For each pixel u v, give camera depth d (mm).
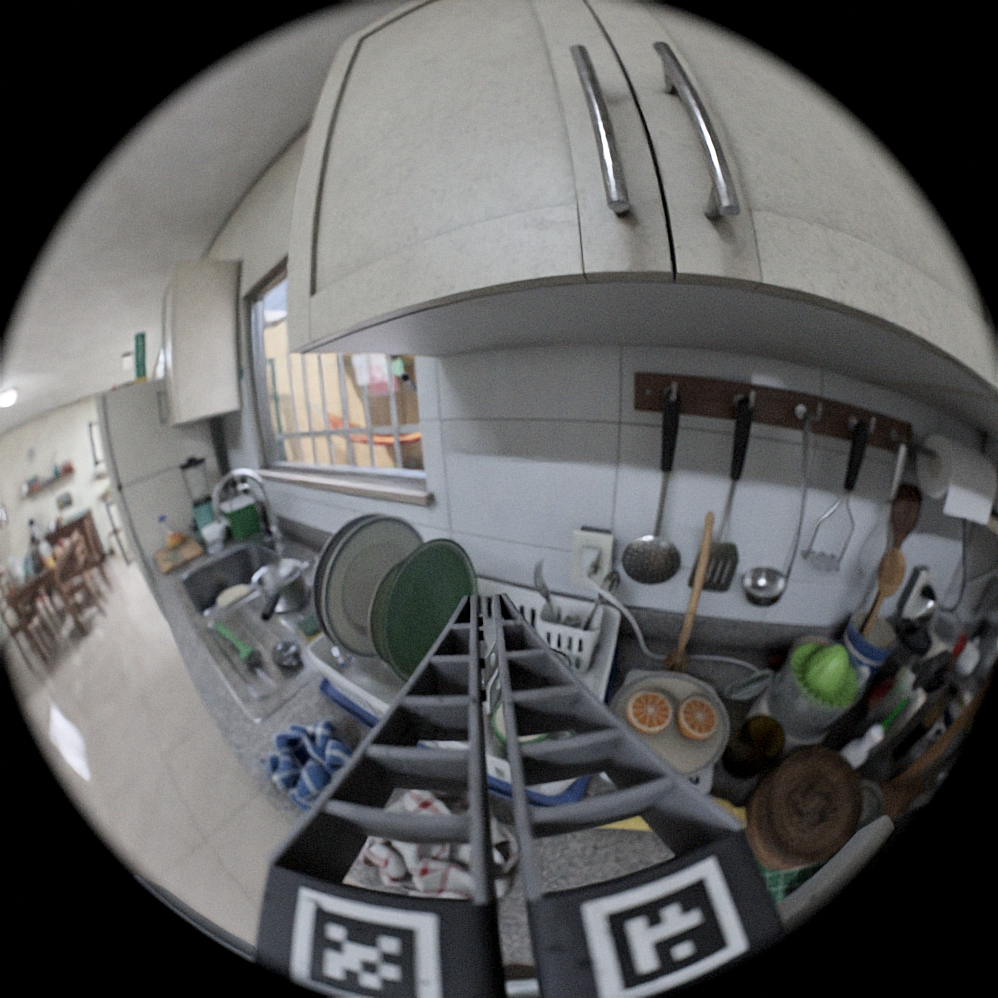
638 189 115
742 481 406
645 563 482
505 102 110
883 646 222
